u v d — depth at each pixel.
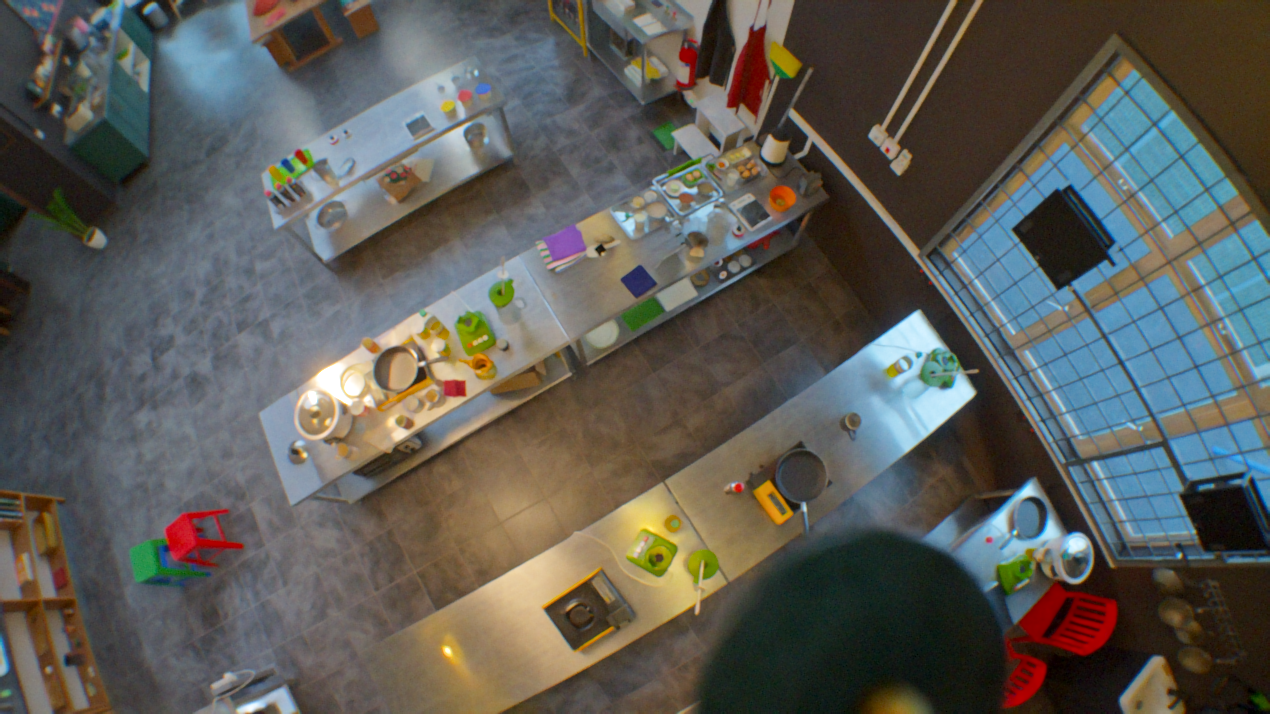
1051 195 1.626
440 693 2.212
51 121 3.162
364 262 3.810
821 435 2.596
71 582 2.838
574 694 2.911
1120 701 1.956
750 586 0.342
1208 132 1.008
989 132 1.897
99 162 3.786
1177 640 1.843
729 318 3.647
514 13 4.689
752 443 2.588
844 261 3.503
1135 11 1.038
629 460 3.360
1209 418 1.474
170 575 2.686
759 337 3.604
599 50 4.179
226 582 3.059
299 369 3.551
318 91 4.439
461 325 2.657
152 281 3.822
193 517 2.826
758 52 2.943
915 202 2.577
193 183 4.154
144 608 2.949
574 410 3.458
